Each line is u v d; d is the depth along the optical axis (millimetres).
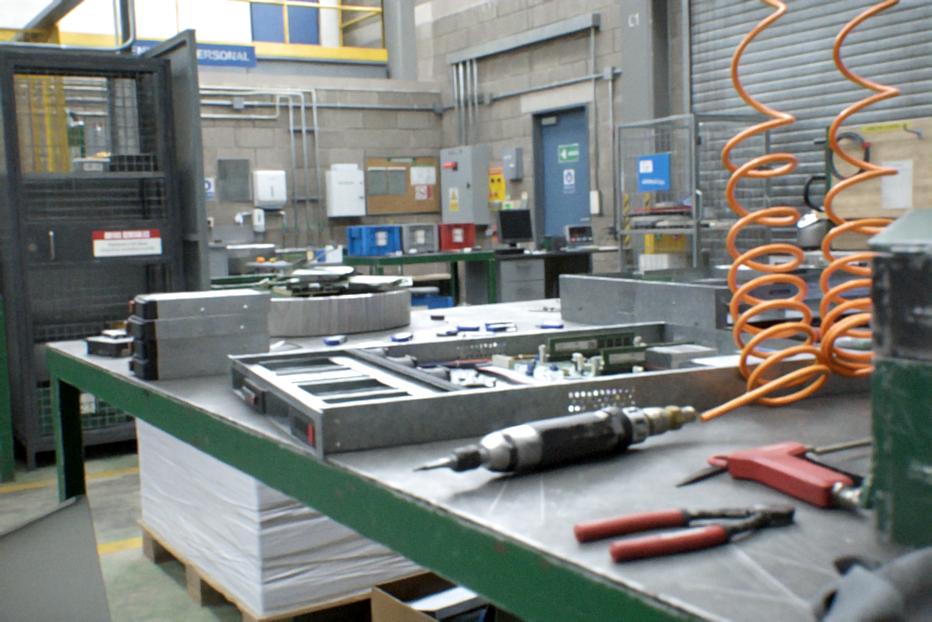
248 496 2693
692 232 7224
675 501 793
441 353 1503
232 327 1556
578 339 1502
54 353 2003
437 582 2415
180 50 5201
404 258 7917
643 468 897
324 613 3007
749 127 8087
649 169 7531
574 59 9912
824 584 611
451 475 896
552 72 10205
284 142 11053
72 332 5141
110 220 5576
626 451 962
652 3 8714
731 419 1090
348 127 11413
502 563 738
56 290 5458
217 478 2891
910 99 6923
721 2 8231
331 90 11294
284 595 2707
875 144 4766
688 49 8534
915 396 658
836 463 892
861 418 1073
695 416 1013
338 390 1224
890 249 665
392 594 2354
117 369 1650
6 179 5313
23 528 1705
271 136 10978
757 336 1122
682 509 730
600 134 9673
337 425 998
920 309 650
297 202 11162
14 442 5357
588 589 657
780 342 1379
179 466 3195
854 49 7252
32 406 4908
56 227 4920
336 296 2132
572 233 9229
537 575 703
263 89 10883
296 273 2081
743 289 1175
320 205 11226
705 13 8382
